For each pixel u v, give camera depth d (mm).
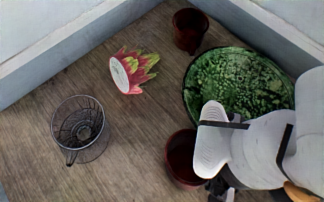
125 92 628
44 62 647
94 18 669
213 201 411
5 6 492
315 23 552
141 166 549
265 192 514
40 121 615
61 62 690
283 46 645
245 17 695
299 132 228
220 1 738
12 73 597
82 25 654
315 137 210
